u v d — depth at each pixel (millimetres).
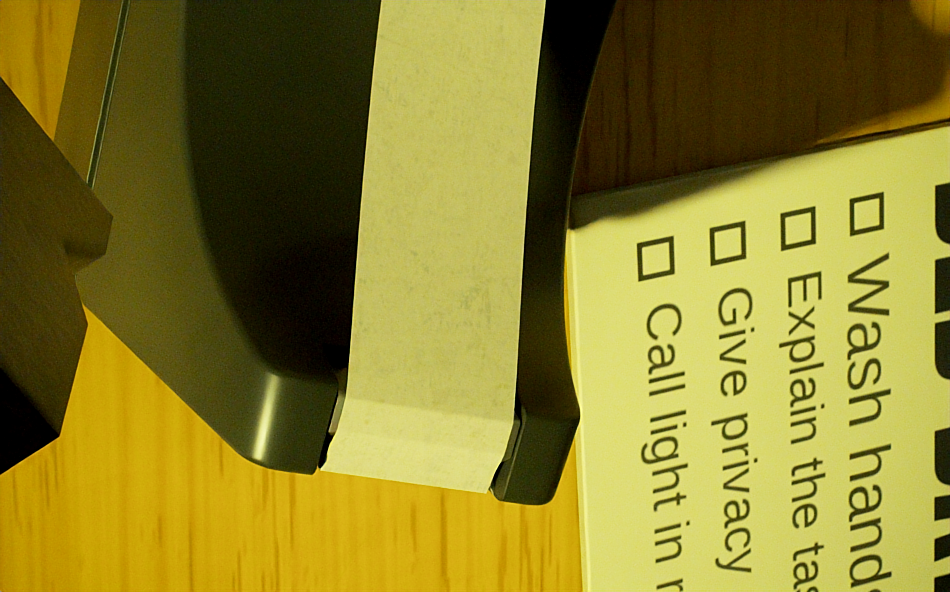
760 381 342
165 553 313
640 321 331
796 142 336
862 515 356
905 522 359
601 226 324
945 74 343
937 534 363
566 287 327
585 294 326
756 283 337
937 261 349
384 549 327
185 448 311
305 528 321
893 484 356
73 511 307
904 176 342
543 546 337
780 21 330
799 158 334
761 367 341
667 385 335
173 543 313
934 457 358
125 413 306
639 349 332
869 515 356
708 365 337
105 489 307
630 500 338
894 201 343
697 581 347
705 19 325
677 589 346
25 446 68
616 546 339
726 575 348
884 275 345
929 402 355
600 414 332
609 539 338
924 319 351
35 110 290
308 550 322
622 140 325
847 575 358
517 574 337
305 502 320
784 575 353
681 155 329
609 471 335
